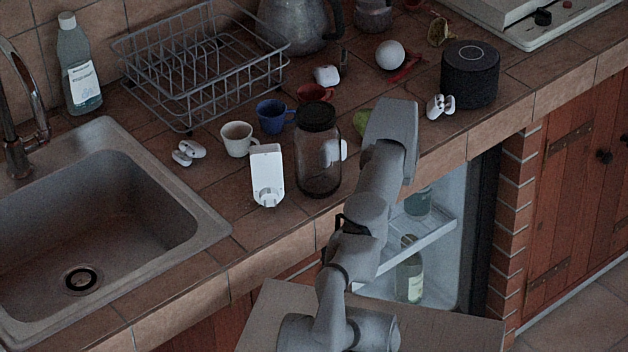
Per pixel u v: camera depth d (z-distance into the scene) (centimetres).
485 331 181.9
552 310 301.8
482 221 257.1
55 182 215.0
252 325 184.9
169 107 228.7
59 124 225.7
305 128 194.5
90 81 224.1
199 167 213.7
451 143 217.6
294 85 232.8
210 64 239.9
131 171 219.3
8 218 211.8
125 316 185.0
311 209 203.3
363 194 159.8
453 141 217.7
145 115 226.9
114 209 227.3
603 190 283.4
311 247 205.2
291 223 200.7
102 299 187.6
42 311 208.3
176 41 229.5
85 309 186.0
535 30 240.0
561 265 289.7
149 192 216.0
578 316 300.0
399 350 179.6
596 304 303.0
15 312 208.4
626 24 245.4
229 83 230.5
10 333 182.8
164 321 188.5
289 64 238.7
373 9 242.4
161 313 186.9
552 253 283.1
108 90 234.1
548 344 293.0
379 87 231.1
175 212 209.5
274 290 190.7
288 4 234.2
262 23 230.6
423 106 225.6
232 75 236.5
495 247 268.6
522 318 291.7
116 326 183.4
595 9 246.8
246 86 233.3
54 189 215.6
